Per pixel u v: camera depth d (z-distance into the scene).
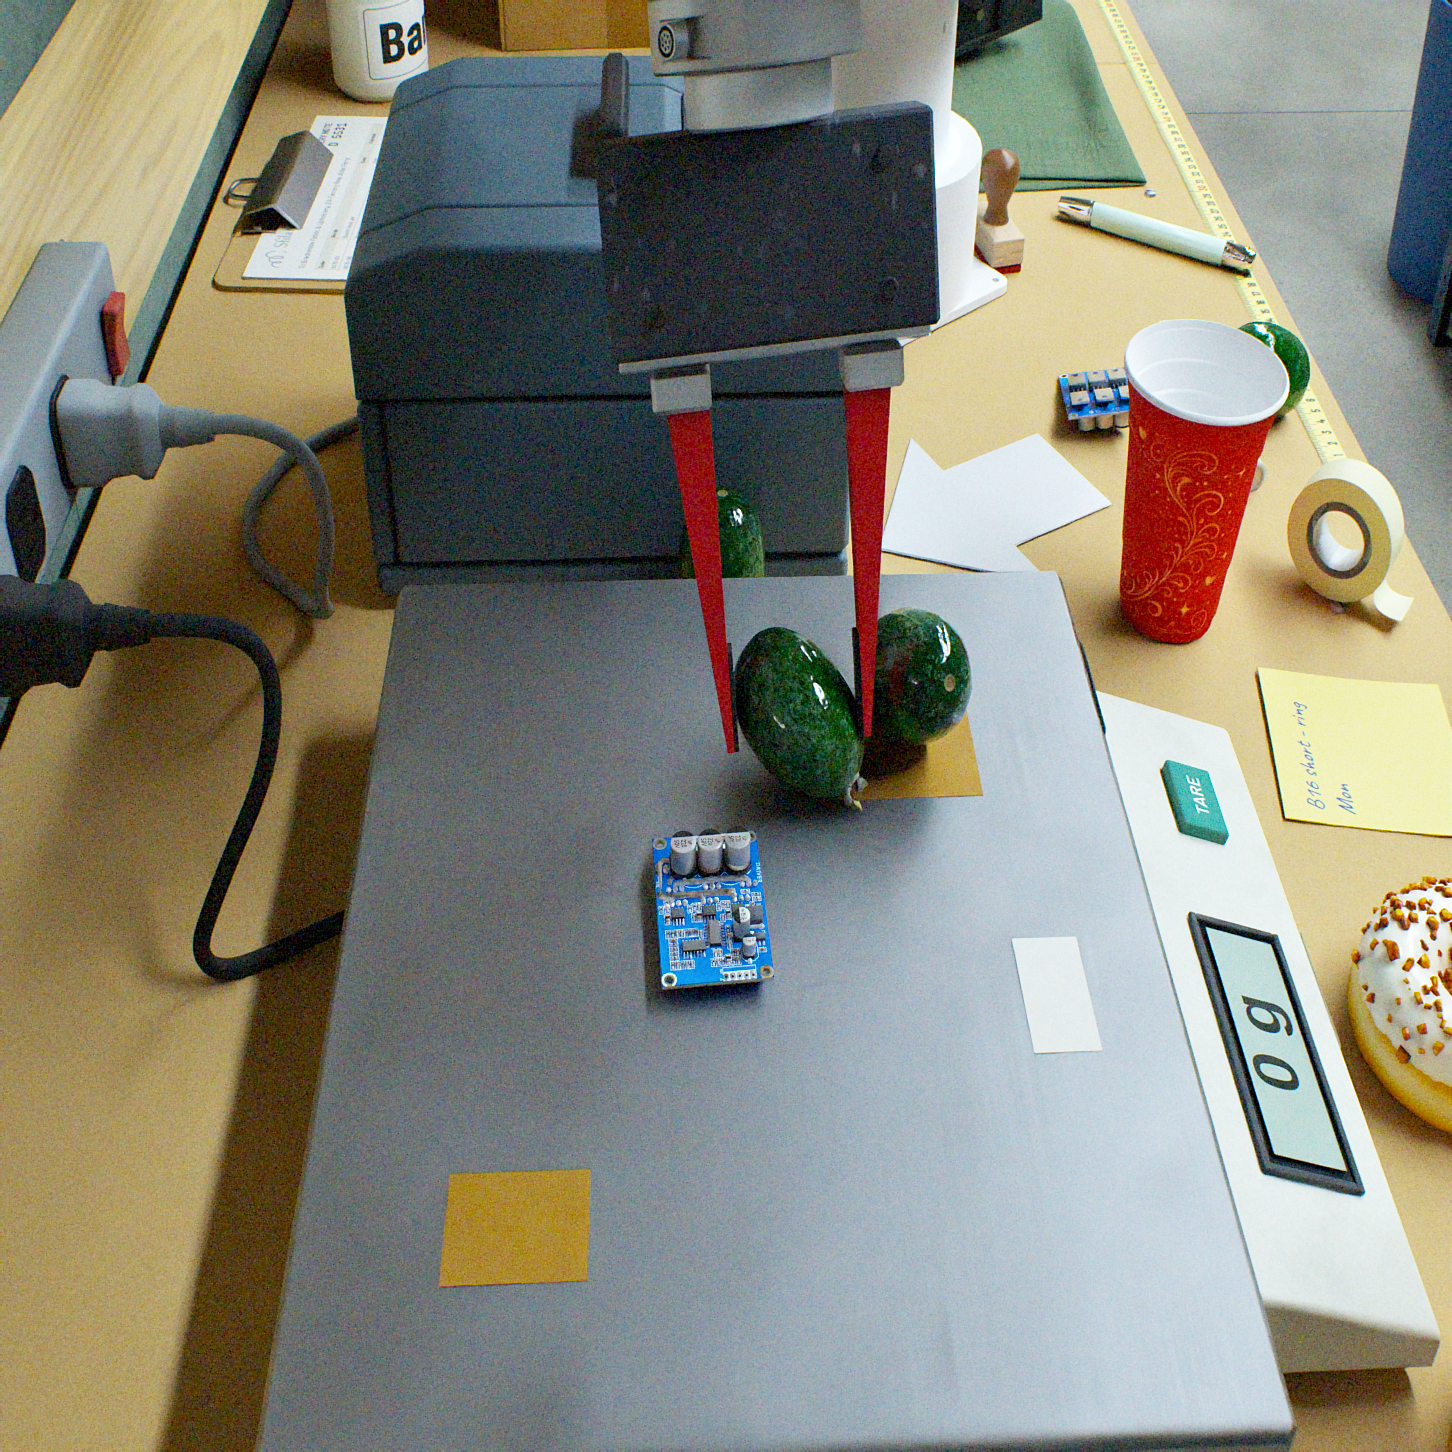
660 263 0.579
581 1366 0.494
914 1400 0.487
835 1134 0.551
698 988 0.593
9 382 0.670
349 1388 0.488
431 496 0.809
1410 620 0.845
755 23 0.541
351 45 1.243
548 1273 0.514
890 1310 0.507
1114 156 1.194
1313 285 3.098
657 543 0.828
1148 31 3.938
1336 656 0.825
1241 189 3.369
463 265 0.751
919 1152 0.546
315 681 0.805
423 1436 0.479
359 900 0.620
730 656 0.630
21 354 0.685
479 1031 0.579
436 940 0.607
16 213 0.726
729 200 0.574
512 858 0.636
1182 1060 0.573
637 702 0.698
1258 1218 0.556
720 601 0.622
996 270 1.087
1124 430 0.963
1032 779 0.668
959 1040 0.578
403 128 0.852
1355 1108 0.608
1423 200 2.991
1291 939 0.663
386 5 1.230
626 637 0.727
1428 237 3.003
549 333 0.770
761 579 0.757
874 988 0.593
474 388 0.782
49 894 0.709
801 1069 0.569
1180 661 0.821
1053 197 1.167
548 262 0.752
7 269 0.715
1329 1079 0.614
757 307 0.584
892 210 0.577
